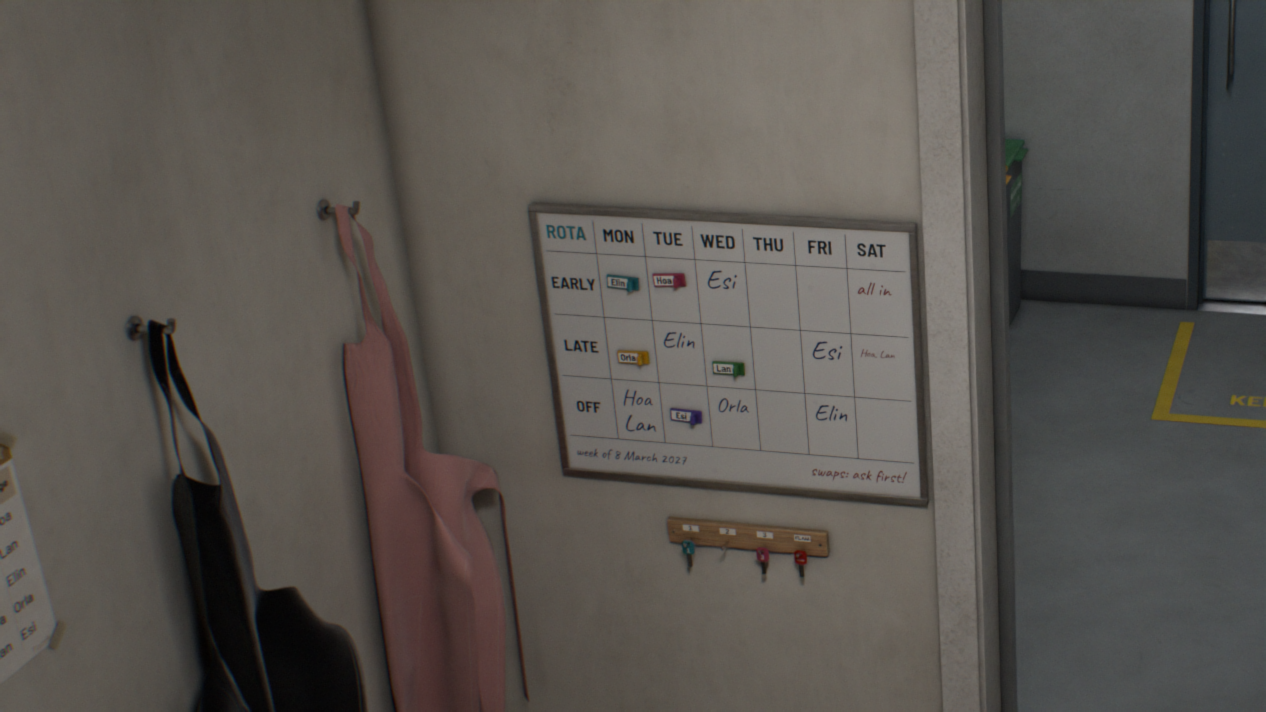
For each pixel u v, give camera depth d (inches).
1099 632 181.26
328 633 109.78
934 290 116.94
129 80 96.47
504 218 122.38
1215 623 182.20
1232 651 177.57
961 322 117.42
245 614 103.81
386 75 120.06
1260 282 255.19
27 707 91.93
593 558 132.01
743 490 126.79
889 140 113.99
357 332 119.72
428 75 119.37
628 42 115.28
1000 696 134.53
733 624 131.57
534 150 119.83
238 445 107.82
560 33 116.08
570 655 136.06
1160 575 190.86
